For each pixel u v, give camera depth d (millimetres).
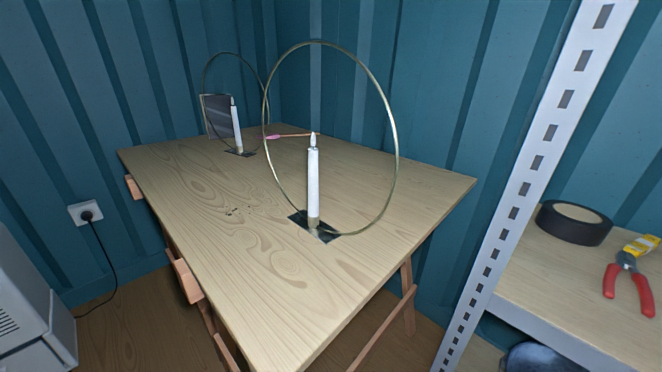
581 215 542
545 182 293
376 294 1174
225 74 1217
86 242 1033
